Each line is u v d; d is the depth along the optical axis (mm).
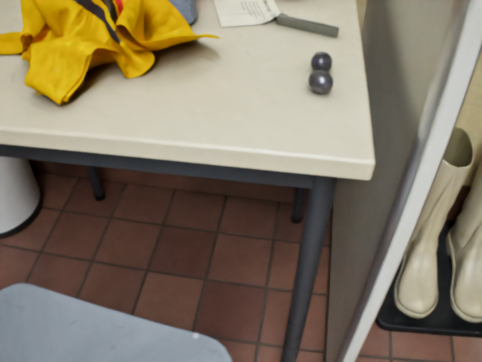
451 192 1017
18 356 569
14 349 576
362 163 424
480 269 1112
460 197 1260
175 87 503
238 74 522
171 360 577
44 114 471
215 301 1149
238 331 1091
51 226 1309
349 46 572
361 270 664
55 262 1221
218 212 1356
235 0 661
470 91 1031
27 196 1273
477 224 1092
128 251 1253
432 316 1104
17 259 1223
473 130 1103
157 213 1351
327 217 527
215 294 1163
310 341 1072
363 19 960
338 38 586
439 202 1043
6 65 544
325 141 441
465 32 321
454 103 363
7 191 1194
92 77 519
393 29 605
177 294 1161
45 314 617
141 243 1273
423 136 403
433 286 1111
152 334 602
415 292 1094
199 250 1260
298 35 589
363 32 942
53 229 1302
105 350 583
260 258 1243
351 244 802
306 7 651
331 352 862
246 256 1247
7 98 493
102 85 507
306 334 1085
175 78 516
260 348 1060
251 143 438
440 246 1259
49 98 491
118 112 472
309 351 1054
